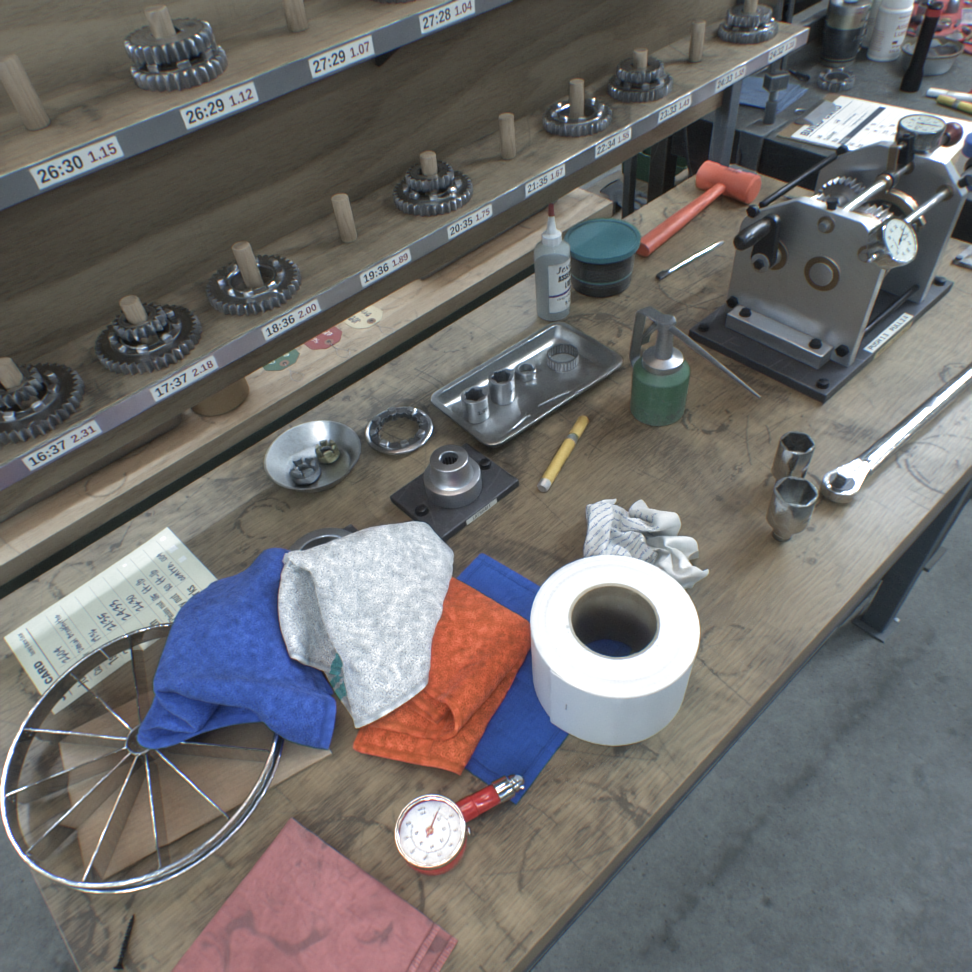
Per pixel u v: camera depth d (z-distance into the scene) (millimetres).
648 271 1261
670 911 1442
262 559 844
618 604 760
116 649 840
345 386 1216
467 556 910
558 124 1011
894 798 1538
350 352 1199
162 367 760
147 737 737
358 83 872
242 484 1022
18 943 1506
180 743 747
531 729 760
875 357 1068
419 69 916
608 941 1418
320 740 745
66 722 813
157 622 886
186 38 636
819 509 909
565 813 706
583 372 1103
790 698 1695
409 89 921
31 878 1586
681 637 695
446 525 928
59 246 749
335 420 1089
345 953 640
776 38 1168
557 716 741
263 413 1132
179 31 657
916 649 1745
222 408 1117
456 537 930
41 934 1513
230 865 702
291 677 766
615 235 1201
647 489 953
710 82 1088
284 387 1157
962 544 1919
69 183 726
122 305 747
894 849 1477
